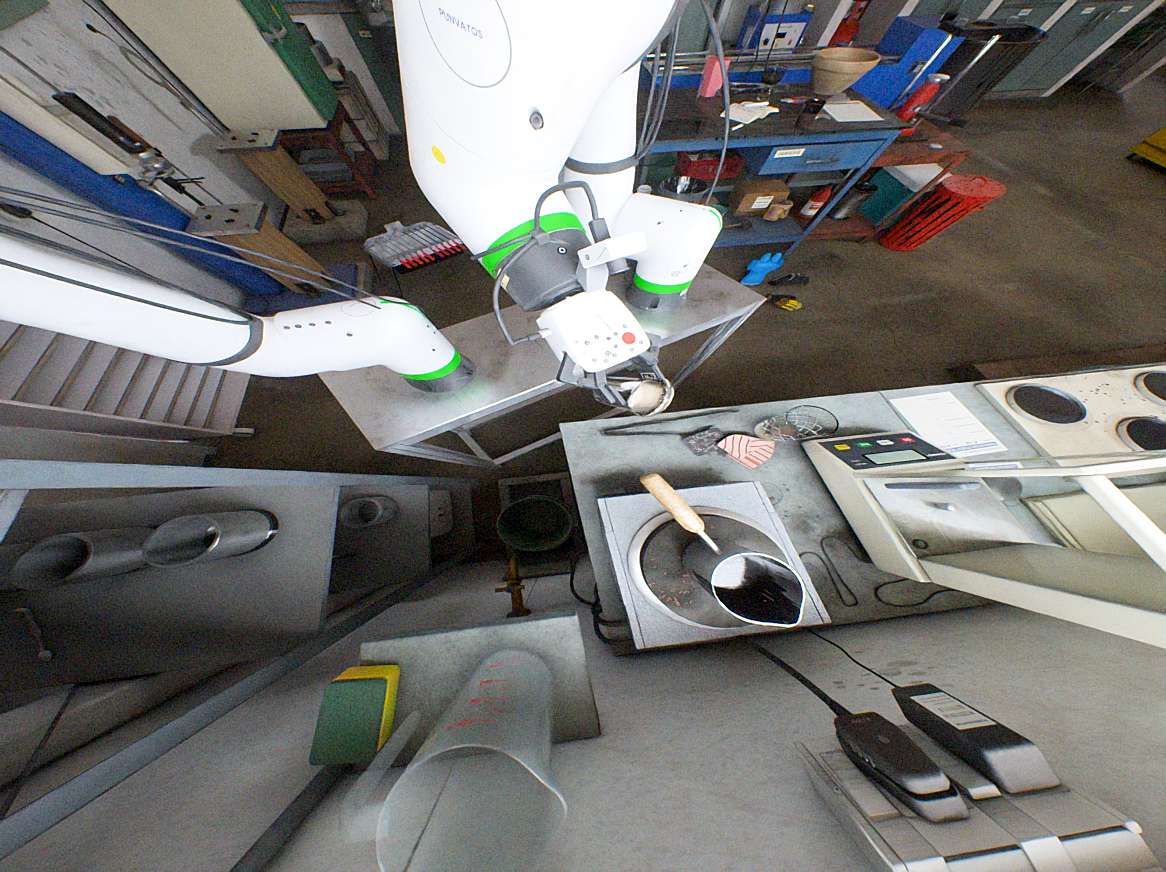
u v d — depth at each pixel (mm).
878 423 613
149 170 1106
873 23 2610
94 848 262
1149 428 588
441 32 124
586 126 408
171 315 291
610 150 435
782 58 1603
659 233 525
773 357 1685
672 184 1734
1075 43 2751
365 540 845
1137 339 1736
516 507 1177
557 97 145
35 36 1181
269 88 1716
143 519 542
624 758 291
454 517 1200
